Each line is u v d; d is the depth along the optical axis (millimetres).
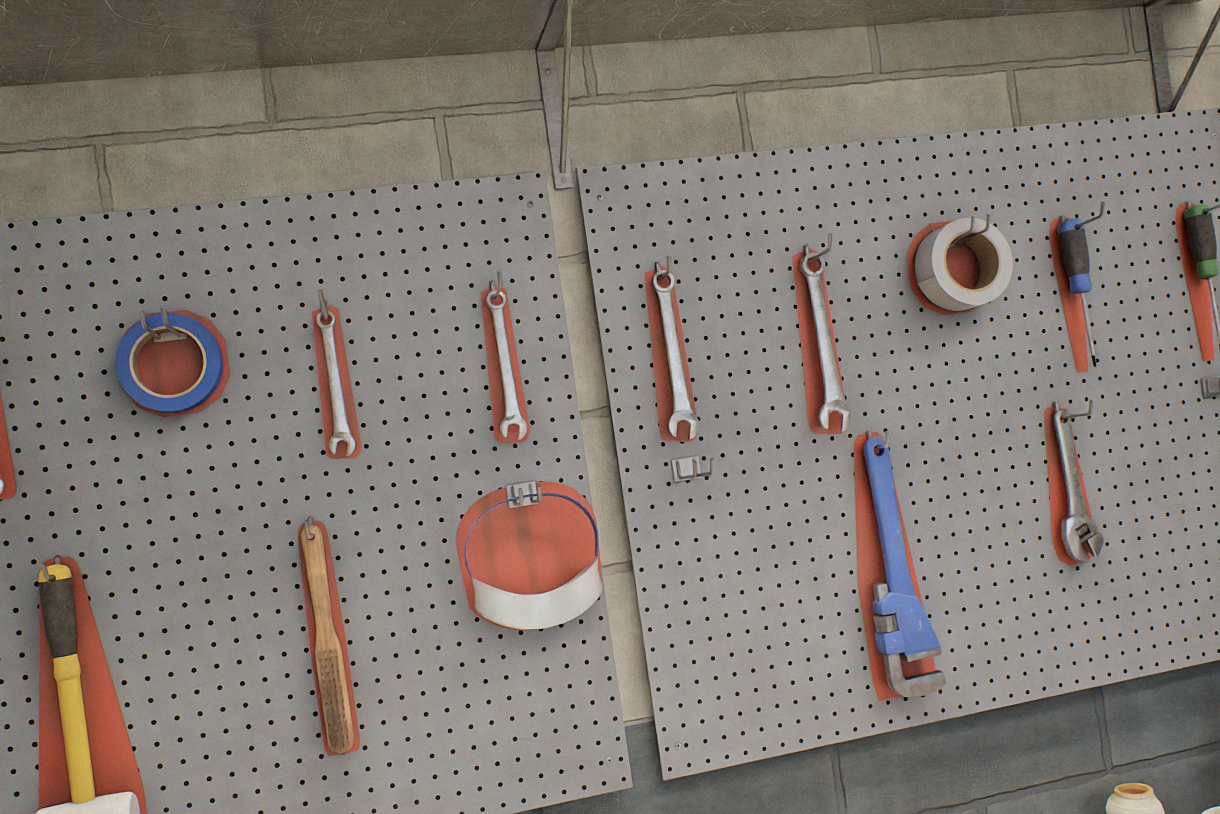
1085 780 1552
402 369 1349
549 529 1379
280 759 1305
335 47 1309
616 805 1412
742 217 1446
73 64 1246
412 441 1348
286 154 1351
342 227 1339
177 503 1290
